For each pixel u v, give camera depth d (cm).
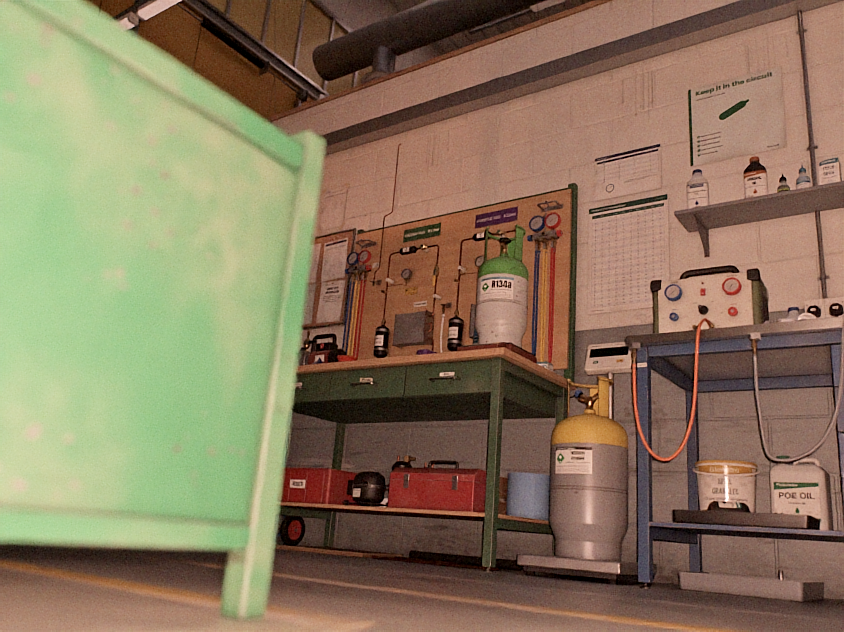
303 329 463.7
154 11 472.9
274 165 102.1
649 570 241.1
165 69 87.0
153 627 76.6
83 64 79.5
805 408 290.8
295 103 992.0
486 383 297.5
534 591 183.8
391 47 856.2
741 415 303.7
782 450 291.2
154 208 85.2
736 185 332.4
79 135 78.3
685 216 322.6
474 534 357.9
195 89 90.4
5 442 68.8
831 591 268.5
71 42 78.6
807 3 331.4
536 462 350.1
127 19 483.7
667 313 278.6
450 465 376.6
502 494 329.5
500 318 314.3
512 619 113.0
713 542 296.0
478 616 113.6
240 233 95.7
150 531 79.3
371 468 405.3
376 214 458.6
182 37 848.7
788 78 332.7
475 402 319.3
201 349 88.6
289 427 409.3
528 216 383.5
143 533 78.6
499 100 423.4
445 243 410.3
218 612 93.4
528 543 340.8
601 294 354.8
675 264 338.5
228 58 904.3
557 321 356.4
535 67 406.0
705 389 307.5
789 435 291.3
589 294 358.4
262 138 99.1
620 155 370.6
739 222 324.2
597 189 372.6
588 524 268.3
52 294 74.1
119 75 83.1
